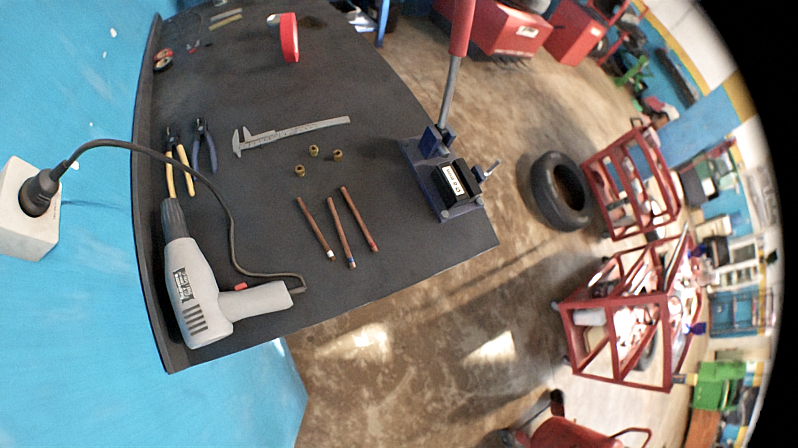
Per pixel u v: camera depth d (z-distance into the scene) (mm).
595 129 1496
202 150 432
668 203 597
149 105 453
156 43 506
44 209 132
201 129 427
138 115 400
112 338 243
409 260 396
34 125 135
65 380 144
